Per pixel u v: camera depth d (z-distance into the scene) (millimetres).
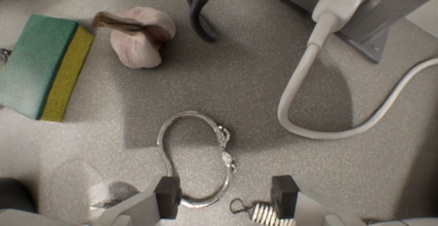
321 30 89
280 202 77
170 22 137
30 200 138
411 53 156
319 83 153
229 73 158
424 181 132
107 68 163
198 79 158
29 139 153
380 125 144
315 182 138
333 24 90
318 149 143
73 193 143
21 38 137
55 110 144
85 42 158
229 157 139
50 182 145
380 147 141
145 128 152
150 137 150
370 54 151
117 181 144
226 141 143
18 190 133
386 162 138
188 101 155
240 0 172
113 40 132
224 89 155
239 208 137
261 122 149
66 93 153
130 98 157
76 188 144
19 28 181
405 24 163
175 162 146
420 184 132
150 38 144
